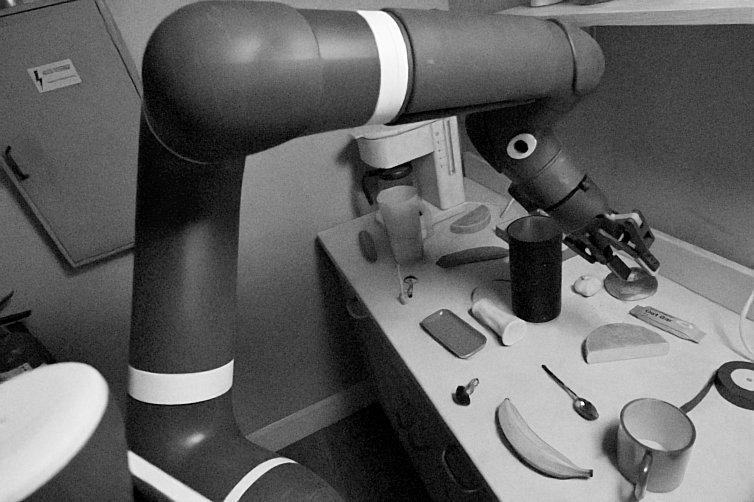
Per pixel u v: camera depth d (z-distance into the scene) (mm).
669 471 566
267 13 295
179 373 437
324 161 1427
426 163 1310
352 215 1549
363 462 1741
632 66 872
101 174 1118
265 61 287
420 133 1191
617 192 1024
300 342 1697
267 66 288
